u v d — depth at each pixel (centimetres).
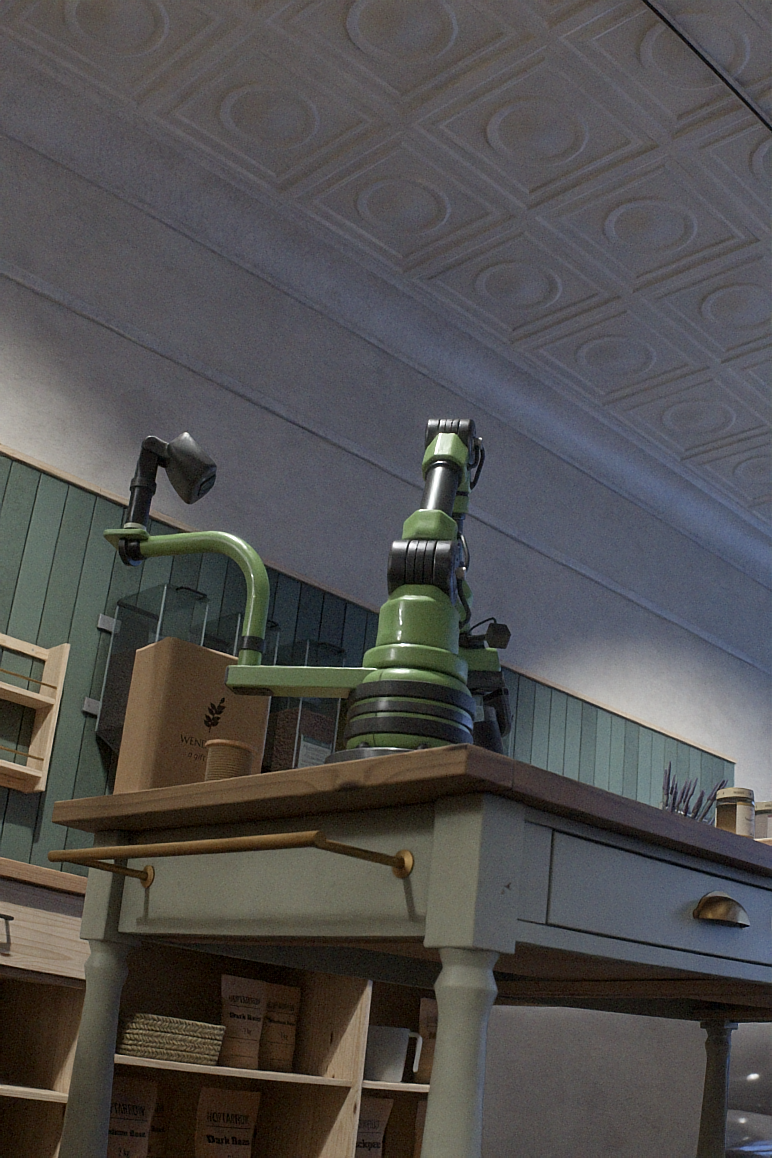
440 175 398.6
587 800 113.2
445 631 138.0
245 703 157.5
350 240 436.4
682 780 543.7
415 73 356.1
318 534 426.3
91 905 147.3
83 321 375.5
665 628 565.4
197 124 385.6
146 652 157.5
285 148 392.8
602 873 117.0
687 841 123.4
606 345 483.3
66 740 337.6
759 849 133.2
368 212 421.2
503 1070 277.0
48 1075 278.9
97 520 360.4
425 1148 98.4
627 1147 246.3
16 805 322.3
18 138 368.8
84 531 356.4
